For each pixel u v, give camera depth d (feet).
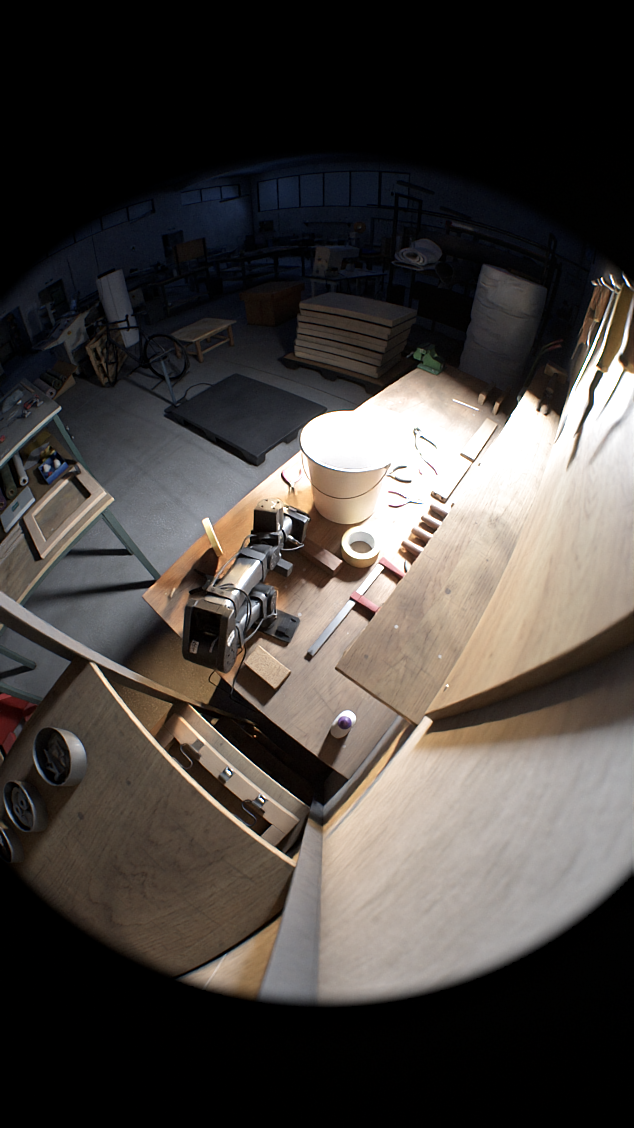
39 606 6.163
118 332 10.894
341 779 2.815
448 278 7.675
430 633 1.880
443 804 0.668
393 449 2.932
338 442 3.431
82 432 9.350
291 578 3.237
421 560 2.106
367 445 3.388
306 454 2.826
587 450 1.039
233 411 8.450
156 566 6.647
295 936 0.439
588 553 0.631
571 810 0.273
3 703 4.132
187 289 19.804
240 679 2.782
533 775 0.428
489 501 2.355
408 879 0.486
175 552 6.804
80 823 0.916
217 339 12.280
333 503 3.238
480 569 2.076
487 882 0.295
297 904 0.616
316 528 3.508
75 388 11.480
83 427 9.512
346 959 0.319
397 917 0.376
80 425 9.615
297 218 22.828
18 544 3.839
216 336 11.660
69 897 0.657
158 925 0.703
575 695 0.468
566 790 0.316
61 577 6.534
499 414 4.661
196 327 10.654
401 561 3.321
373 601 3.122
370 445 3.363
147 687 2.010
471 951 0.173
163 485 7.755
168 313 15.072
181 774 1.090
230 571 2.156
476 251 7.095
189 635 1.836
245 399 8.733
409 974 0.190
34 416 5.559
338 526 3.520
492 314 6.599
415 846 0.600
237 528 3.518
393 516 3.584
